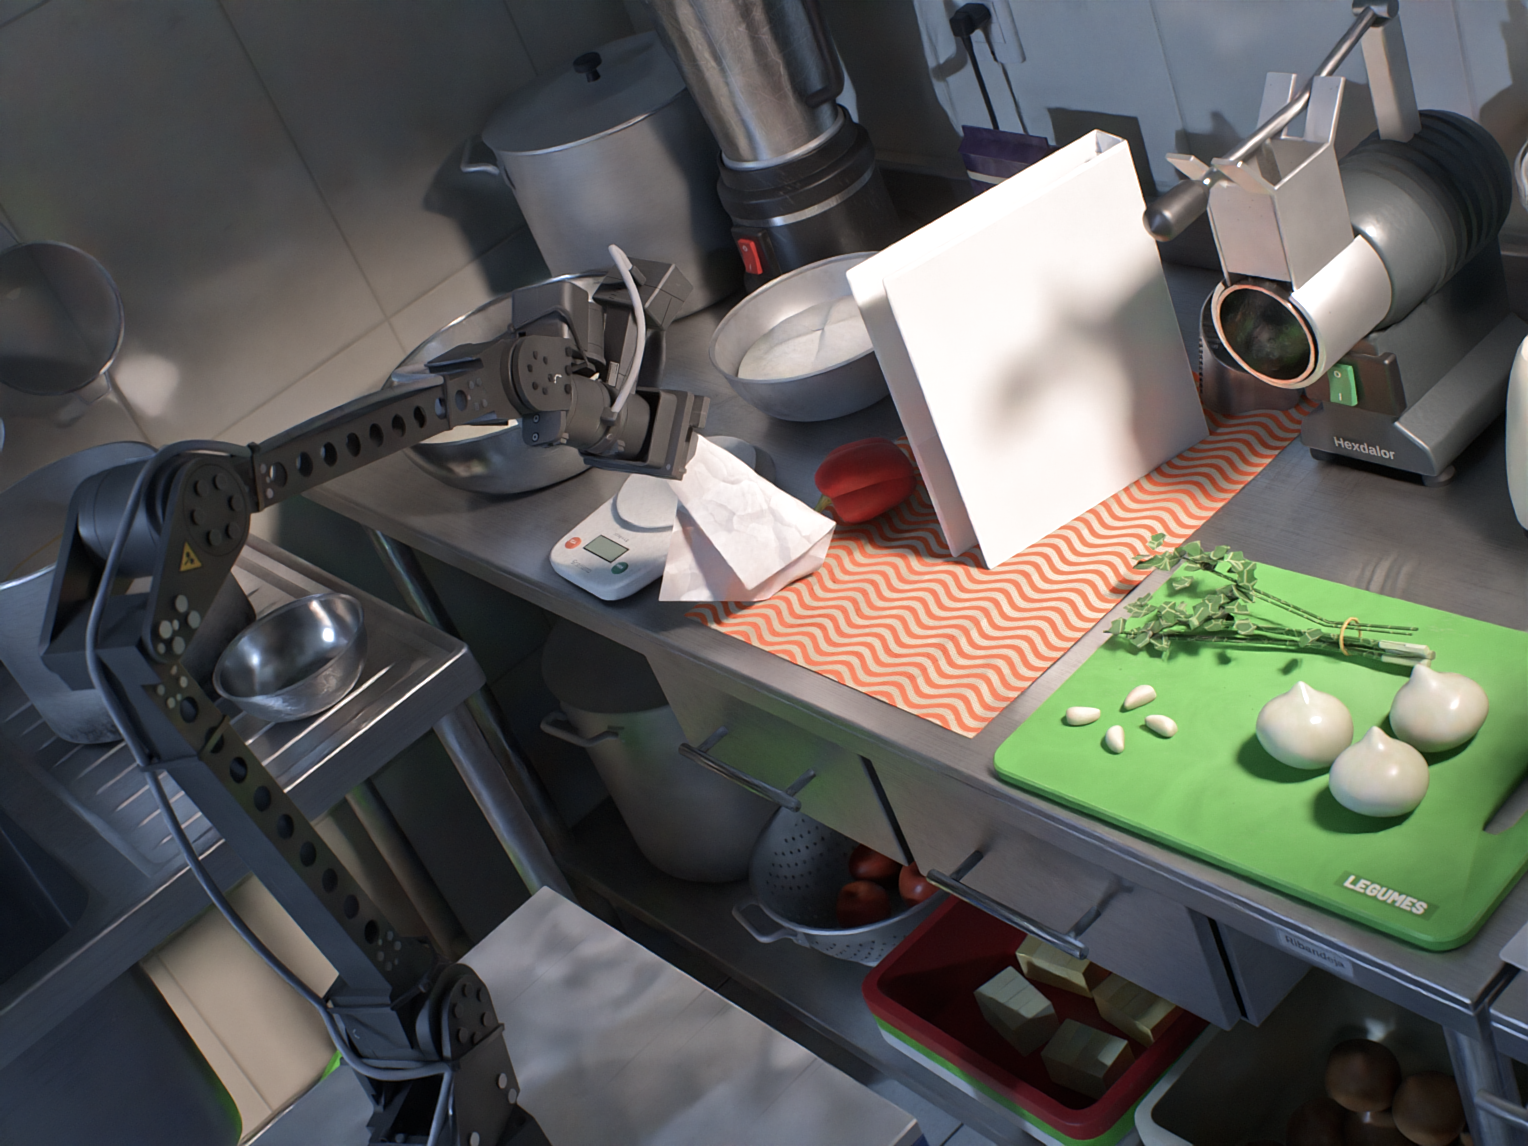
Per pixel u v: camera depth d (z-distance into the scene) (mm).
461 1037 1337
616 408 1606
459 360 1482
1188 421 1792
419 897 2645
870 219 2208
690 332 2341
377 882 2692
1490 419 1655
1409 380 1627
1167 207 1439
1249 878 1379
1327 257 1525
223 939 2567
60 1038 1848
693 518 1775
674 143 2277
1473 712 1364
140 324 2311
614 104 2278
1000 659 1660
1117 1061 2026
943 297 1635
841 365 1976
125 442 2127
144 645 1122
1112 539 1737
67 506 2177
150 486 1159
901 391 1704
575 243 2340
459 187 2523
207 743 1185
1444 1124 1822
